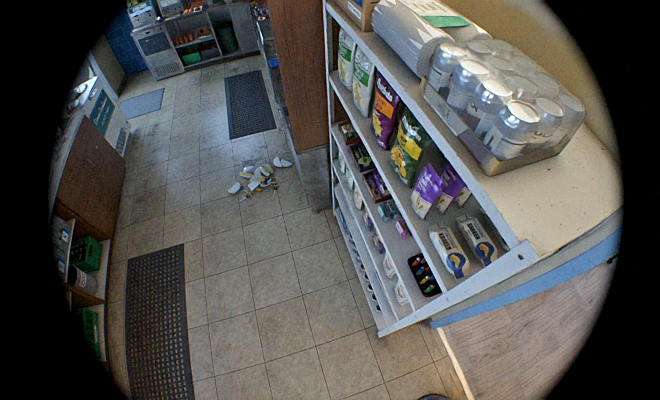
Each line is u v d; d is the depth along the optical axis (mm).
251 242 2295
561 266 699
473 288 522
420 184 712
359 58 891
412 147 704
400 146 759
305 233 2334
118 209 2515
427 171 668
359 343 1835
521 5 580
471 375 1678
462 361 1735
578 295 1925
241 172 2666
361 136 986
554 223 385
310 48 1152
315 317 1942
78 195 1878
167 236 2337
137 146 3035
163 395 1601
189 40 3615
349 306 1982
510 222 389
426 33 523
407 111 709
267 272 2142
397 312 1218
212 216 2451
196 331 1880
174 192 2619
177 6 3226
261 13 3032
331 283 2083
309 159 1778
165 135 3122
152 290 2043
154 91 3705
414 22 554
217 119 3248
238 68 3939
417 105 551
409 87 587
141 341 1810
